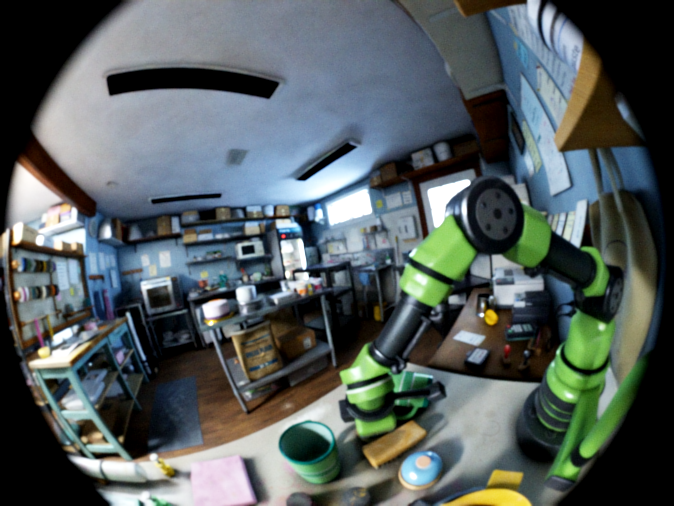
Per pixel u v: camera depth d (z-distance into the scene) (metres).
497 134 1.002
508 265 1.118
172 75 0.448
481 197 0.111
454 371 0.532
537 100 0.237
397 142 1.987
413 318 0.149
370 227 3.063
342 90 1.071
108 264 1.546
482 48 0.292
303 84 0.954
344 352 2.145
